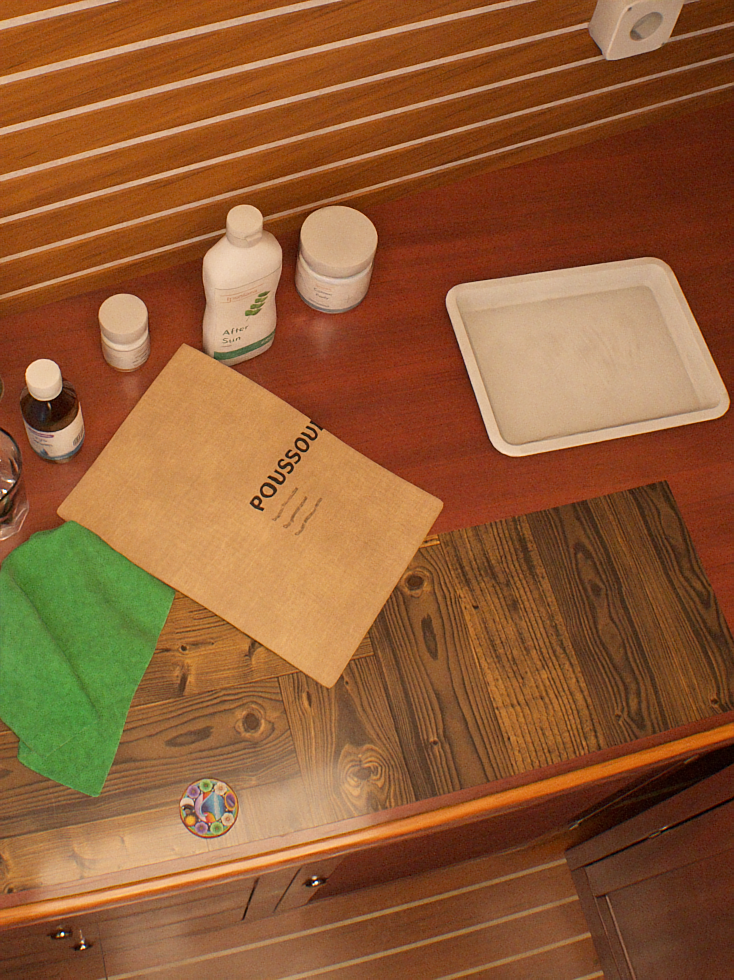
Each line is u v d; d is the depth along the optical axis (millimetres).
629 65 1255
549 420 1127
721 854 1140
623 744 945
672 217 1293
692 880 1214
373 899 1557
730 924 1135
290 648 966
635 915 1384
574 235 1268
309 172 1182
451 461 1098
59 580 981
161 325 1167
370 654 980
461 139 1238
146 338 1107
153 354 1146
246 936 1518
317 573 1002
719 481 1100
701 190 1321
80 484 1053
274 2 963
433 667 976
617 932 1442
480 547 1045
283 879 1100
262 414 1087
